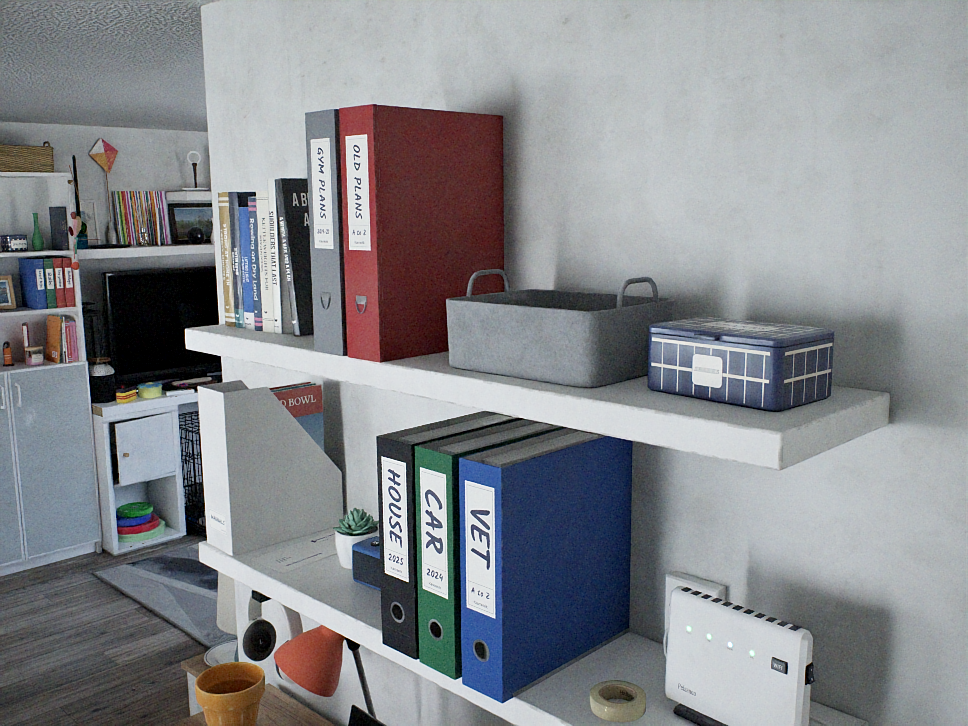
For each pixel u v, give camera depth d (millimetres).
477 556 1217
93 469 4979
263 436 1761
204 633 4074
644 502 1380
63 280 4797
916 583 1111
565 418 1110
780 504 1224
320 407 1886
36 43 2512
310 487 1848
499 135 1468
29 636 4090
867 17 1068
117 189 5205
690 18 1226
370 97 1701
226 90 2039
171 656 3895
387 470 1328
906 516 1109
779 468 921
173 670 3777
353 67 1724
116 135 5167
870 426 1067
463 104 1538
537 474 1220
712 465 1289
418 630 1337
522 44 1433
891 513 1121
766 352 996
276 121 1920
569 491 1274
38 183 4886
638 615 1415
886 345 1100
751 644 1109
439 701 1785
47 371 4751
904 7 1038
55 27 2292
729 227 1225
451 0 1527
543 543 1246
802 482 1198
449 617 1273
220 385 1795
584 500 1302
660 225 1299
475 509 1208
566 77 1381
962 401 1048
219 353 1668
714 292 1253
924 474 1088
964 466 1056
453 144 1399
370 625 1453
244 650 1865
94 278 5170
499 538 1185
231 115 2037
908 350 1083
